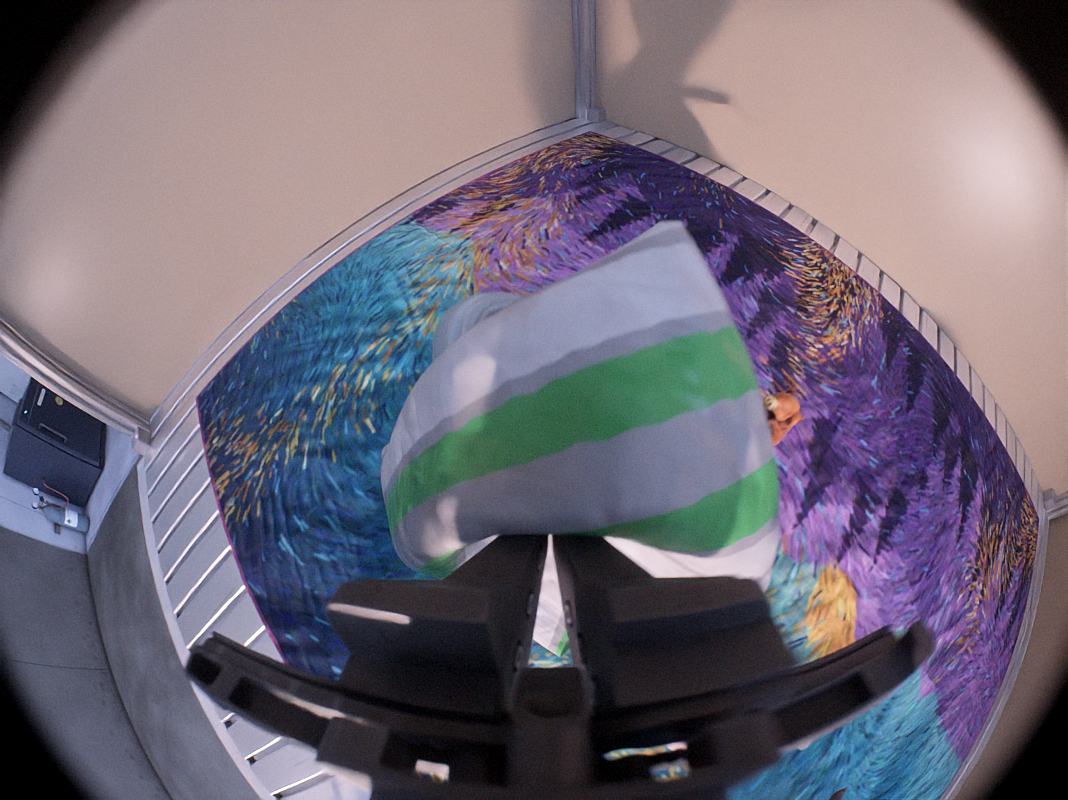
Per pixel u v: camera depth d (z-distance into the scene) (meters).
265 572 0.227
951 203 0.169
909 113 0.144
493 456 0.093
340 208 0.404
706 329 0.091
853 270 0.330
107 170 0.109
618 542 0.139
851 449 0.233
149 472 0.283
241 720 0.158
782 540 0.211
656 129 0.486
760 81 0.283
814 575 0.195
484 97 0.415
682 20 0.274
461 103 0.401
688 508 0.077
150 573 0.901
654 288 0.094
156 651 0.714
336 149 0.334
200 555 0.234
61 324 0.136
